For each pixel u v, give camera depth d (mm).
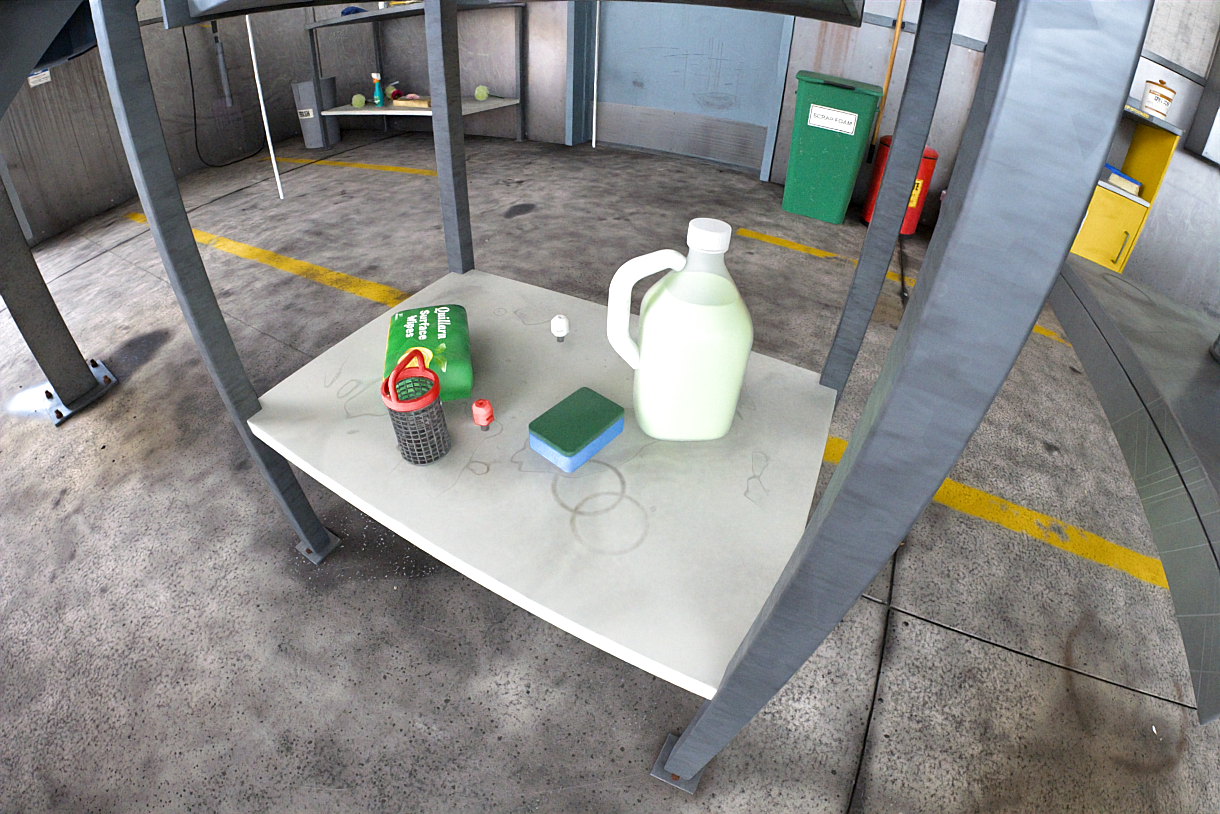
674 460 554
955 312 134
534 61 2772
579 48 2658
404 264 1598
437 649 661
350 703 585
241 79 3040
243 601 677
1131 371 187
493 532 472
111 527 739
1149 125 1306
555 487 519
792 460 559
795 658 273
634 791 528
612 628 403
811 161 1989
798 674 646
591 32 2661
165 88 2541
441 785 518
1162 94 1133
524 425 588
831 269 1710
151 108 338
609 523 487
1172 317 237
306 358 1181
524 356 693
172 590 668
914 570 775
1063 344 1445
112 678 531
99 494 793
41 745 415
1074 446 1027
